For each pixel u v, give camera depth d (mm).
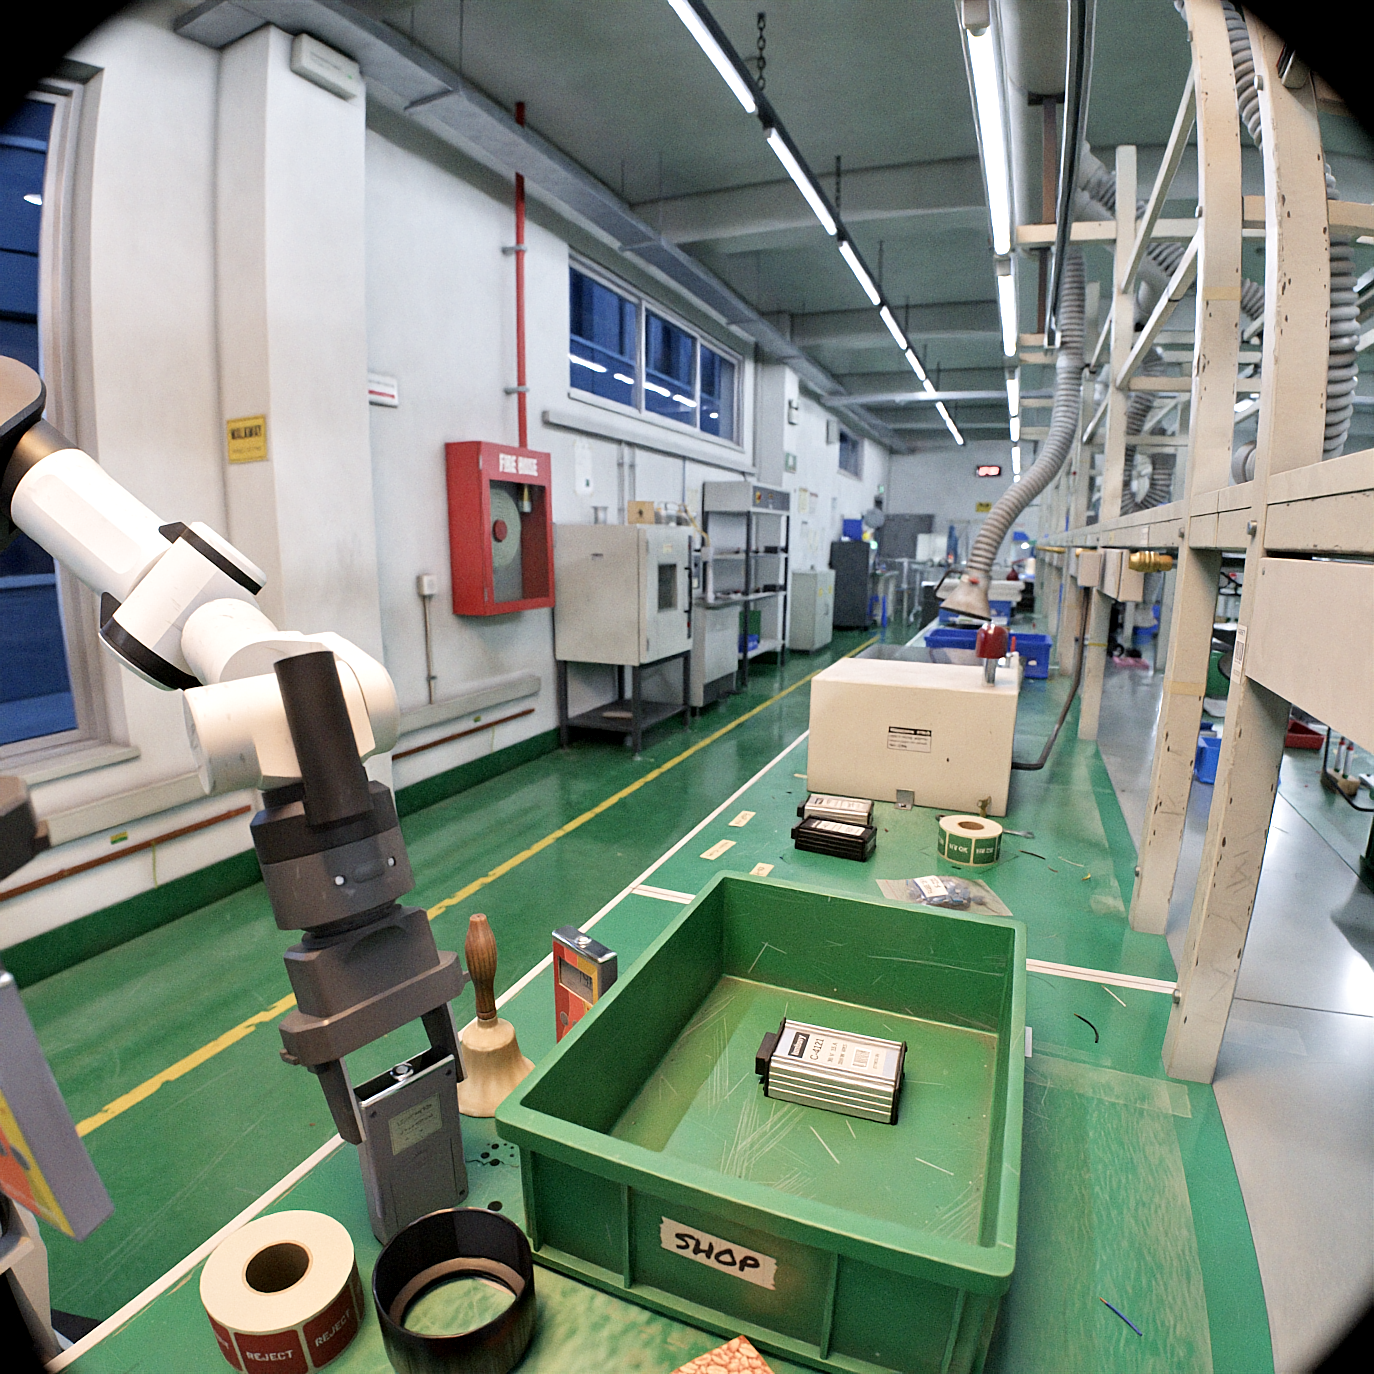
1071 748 1772
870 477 13534
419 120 3190
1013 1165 414
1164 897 901
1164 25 2674
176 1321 415
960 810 1345
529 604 4031
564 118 3834
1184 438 2493
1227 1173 537
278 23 2170
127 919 2401
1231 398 773
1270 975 809
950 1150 573
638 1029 630
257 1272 427
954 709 1315
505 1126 453
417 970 495
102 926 2321
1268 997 768
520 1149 473
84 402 2175
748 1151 577
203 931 2502
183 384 2412
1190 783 867
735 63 2686
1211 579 817
